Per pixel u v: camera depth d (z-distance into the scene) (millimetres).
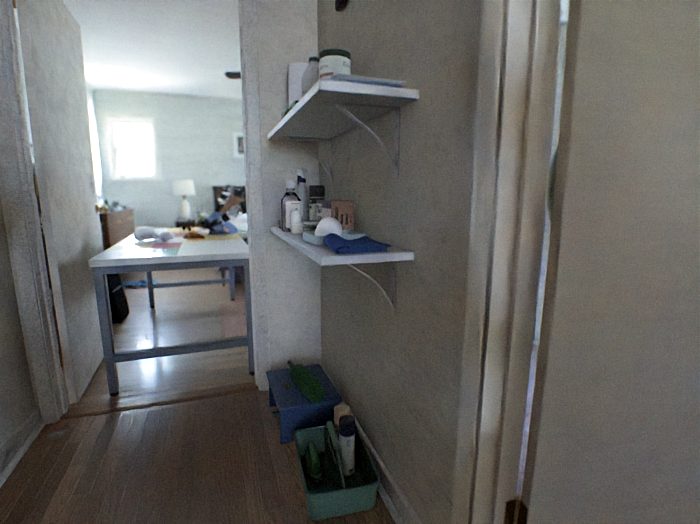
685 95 719
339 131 1472
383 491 1293
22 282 1553
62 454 1480
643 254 769
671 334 819
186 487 1326
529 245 747
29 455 1468
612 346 799
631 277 775
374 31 1184
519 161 718
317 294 2014
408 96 946
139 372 2187
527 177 717
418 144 977
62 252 1779
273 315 1955
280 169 1839
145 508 1231
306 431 1486
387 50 1108
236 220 5442
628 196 739
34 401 1653
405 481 1170
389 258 1008
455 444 898
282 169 1842
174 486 1330
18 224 1516
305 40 1771
